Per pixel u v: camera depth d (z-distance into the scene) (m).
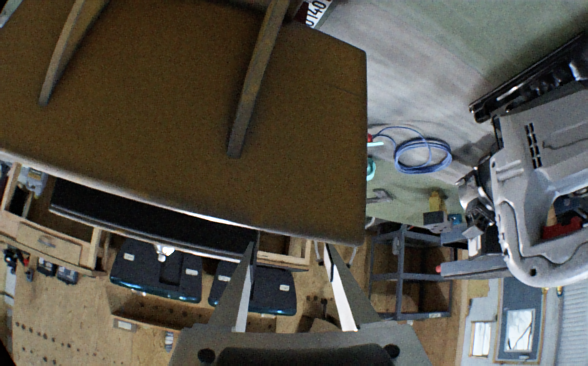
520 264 0.197
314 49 0.157
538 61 0.194
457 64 0.228
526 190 0.202
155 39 0.119
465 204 0.359
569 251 0.156
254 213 0.116
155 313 2.063
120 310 1.937
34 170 1.555
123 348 1.832
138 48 0.114
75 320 1.715
